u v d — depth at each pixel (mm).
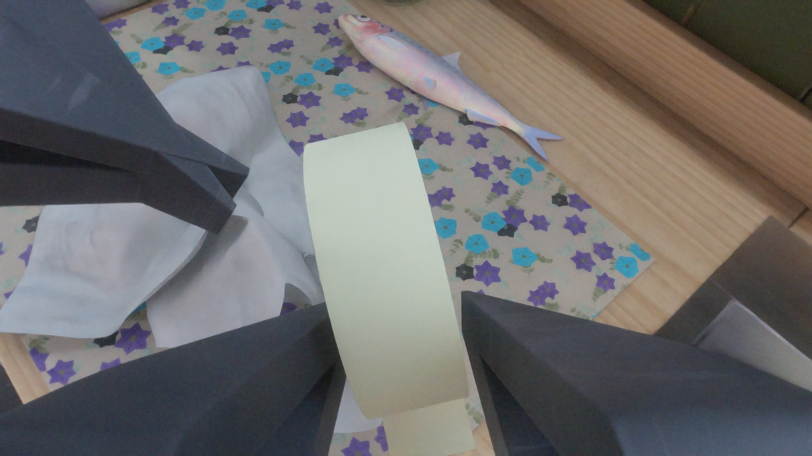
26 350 395
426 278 90
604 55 618
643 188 530
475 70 598
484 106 545
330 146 104
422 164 519
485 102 547
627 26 581
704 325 455
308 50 588
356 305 90
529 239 485
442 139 538
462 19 643
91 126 83
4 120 77
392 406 101
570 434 60
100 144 86
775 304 472
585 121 572
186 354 77
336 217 92
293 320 98
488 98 553
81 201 100
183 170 94
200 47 575
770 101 512
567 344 74
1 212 450
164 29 585
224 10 610
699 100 562
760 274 487
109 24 581
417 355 93
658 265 484
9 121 77
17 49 78
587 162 542
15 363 389
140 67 552
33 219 450
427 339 92
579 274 470
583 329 81
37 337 399
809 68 496
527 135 545
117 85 88
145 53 563
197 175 95
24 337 398
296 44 591
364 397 97
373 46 552
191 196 99
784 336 456
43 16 82
